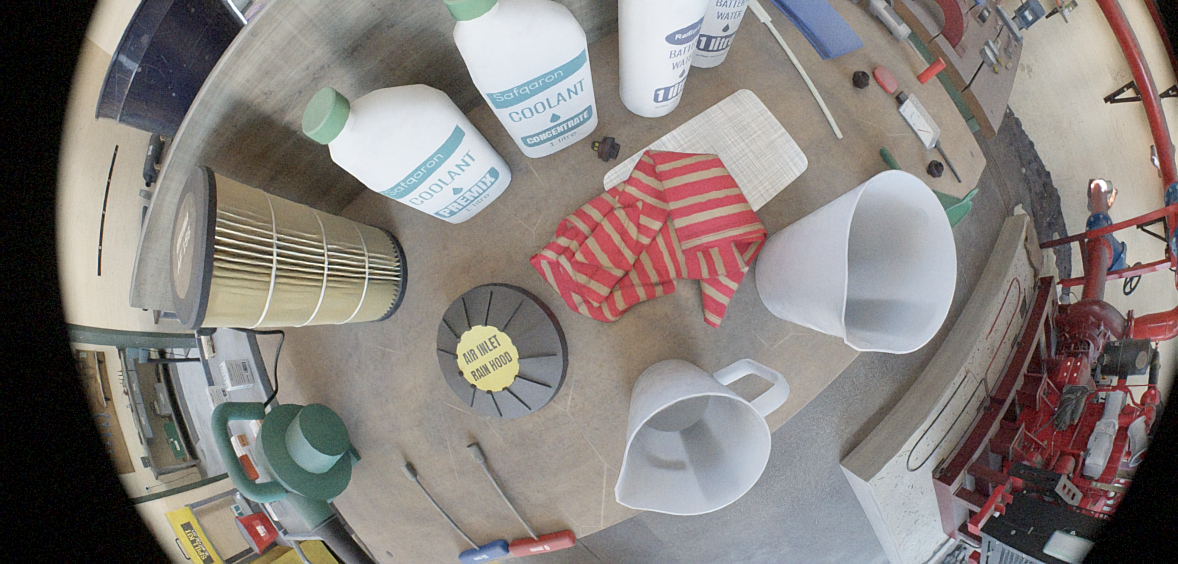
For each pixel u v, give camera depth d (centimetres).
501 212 38.1
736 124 40.6
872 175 39.9
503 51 20.9
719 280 35.6
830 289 20.0
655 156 37.1
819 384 33.9
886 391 109.6
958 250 124.1
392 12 20.9
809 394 33.6
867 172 40.0
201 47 10.1
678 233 34.8
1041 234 126.9
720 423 28.5
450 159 25.8
